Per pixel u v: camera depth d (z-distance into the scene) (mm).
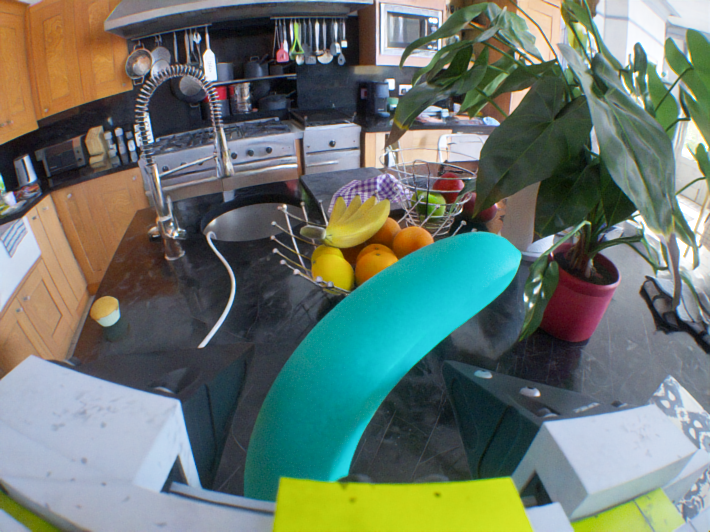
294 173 2104
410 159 2296
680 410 320
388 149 2285
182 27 1795
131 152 1976
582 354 453
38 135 1703
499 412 76
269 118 2403
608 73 215
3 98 1171
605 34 2921
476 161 1387
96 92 1776
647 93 277
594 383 402
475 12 395
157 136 2150
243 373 106
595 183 321
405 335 108
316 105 2485
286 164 2052
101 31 1555
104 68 1716
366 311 112
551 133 265
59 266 1573
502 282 127
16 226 1128
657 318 500
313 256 565
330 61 2323
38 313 1271
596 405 68
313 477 90
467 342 498
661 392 358
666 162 182
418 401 412
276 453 93
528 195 635
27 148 1700
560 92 260
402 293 113
